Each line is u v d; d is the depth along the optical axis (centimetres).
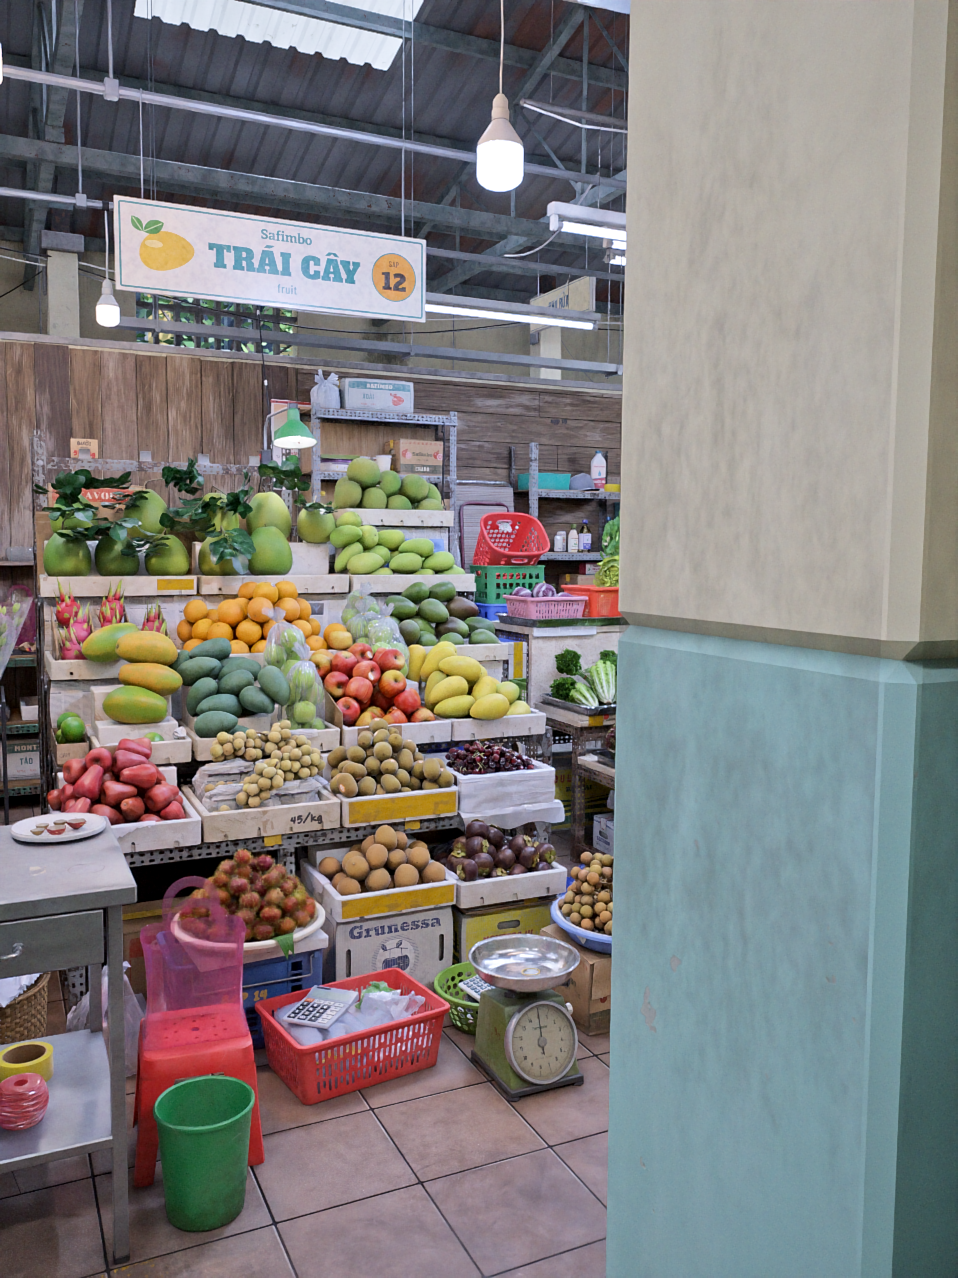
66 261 719.4
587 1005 271.6
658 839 52.8
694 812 50.0
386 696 341.2
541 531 593.6
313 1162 216.1
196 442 562.3
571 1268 185.2
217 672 333.1
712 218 47.4
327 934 287.0
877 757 39.5
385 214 669.2
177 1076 209.7
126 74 756.5
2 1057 201.3
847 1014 41.3
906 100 37.4
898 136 37.8
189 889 385.0
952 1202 41.9
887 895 39.7
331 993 258.5
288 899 260.3
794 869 43.8
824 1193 42.8
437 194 952.8
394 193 945.6
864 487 39.7
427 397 617.5
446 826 312.1
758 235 44.7
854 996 41.0
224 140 842.8
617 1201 57.4
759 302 44.7
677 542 50.6
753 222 44.9
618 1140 57.1
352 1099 240.6
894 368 38.2
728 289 46.6
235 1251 188.9
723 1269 49.0
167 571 370.6
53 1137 182.8
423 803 305.0
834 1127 42.2
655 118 51.2
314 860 303.0
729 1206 48.5
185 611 361.3
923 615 38.6
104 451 542.5
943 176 37.2
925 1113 40.8
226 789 290.9
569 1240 192.6
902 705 38.9
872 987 40.1
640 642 53.8
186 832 276.2
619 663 55.6
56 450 532.6
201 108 345.8
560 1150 221.1
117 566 363.0
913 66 37.2
